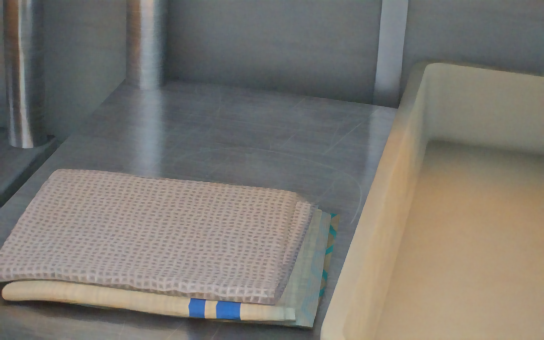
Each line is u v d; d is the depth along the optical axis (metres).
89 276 0.746
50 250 0.777
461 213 0.890
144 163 0.948
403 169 0.858
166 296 0.743
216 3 1.112
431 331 0.741
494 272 0.812
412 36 1.083
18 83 1.121
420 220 0.876
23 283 0.751
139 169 0.937
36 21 1.103
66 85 1.184
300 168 0.955
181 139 0.993
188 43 1.135
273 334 0.736
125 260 0.770
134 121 1.022
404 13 1.073
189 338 0.727
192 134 1.004
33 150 1.147
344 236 0.856
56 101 1.194
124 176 0.883
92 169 0.933
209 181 0.925
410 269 0.810
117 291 0.743
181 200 0.851
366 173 0.953
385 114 1.067
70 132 1.204
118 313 0.748
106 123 1.015
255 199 0.859
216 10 1.115
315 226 0.855
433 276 0.803
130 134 0.997
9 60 1.115
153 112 1.042
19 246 0.783
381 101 1.113
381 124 1.045
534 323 0.755
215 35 1.126
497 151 0.997
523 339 0.738
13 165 1.114
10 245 0.783
